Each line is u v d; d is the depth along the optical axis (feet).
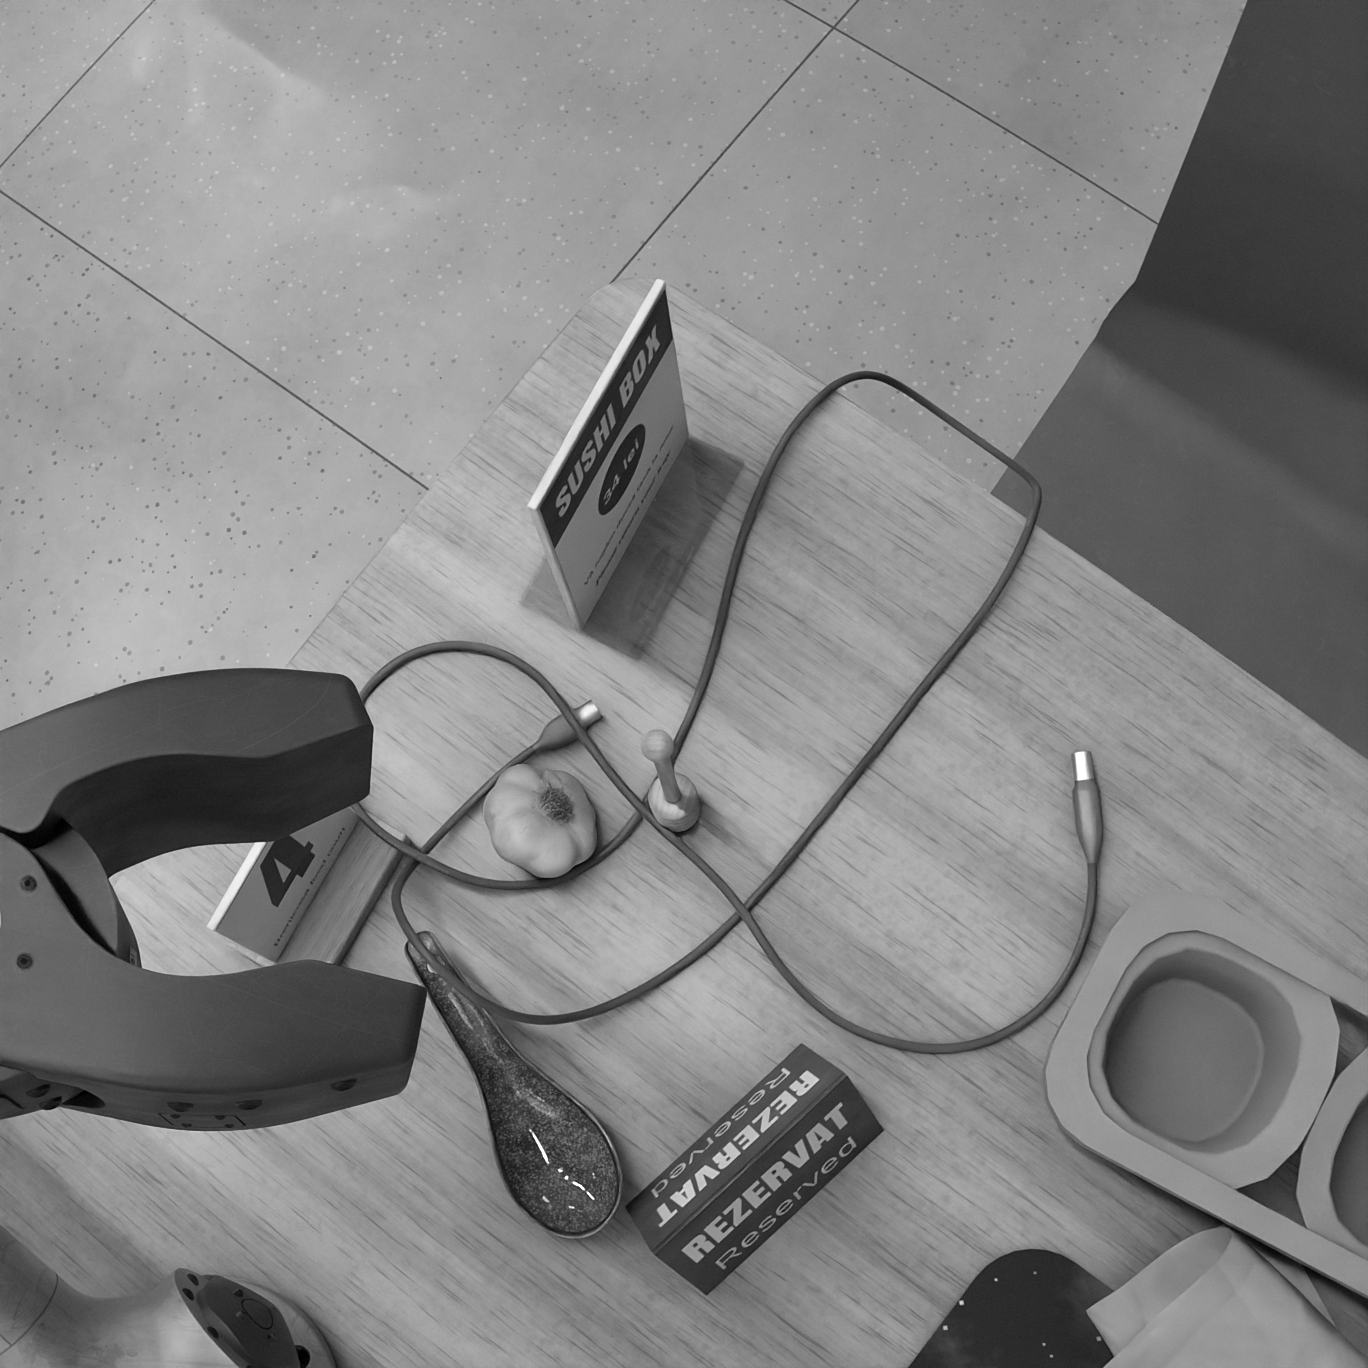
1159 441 3.739
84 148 5.791
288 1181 2.600
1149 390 3.734
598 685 2.724
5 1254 2.081
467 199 5.632
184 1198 2.605
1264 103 3.023
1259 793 2.619
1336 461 3.637
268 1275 2.573
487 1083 2.538
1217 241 3.382
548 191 5.617
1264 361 3.604
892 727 2.665
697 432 2.798
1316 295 3.388
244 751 1.334
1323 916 2.574
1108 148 5.519
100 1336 2.119
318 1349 2.513
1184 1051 2.539
